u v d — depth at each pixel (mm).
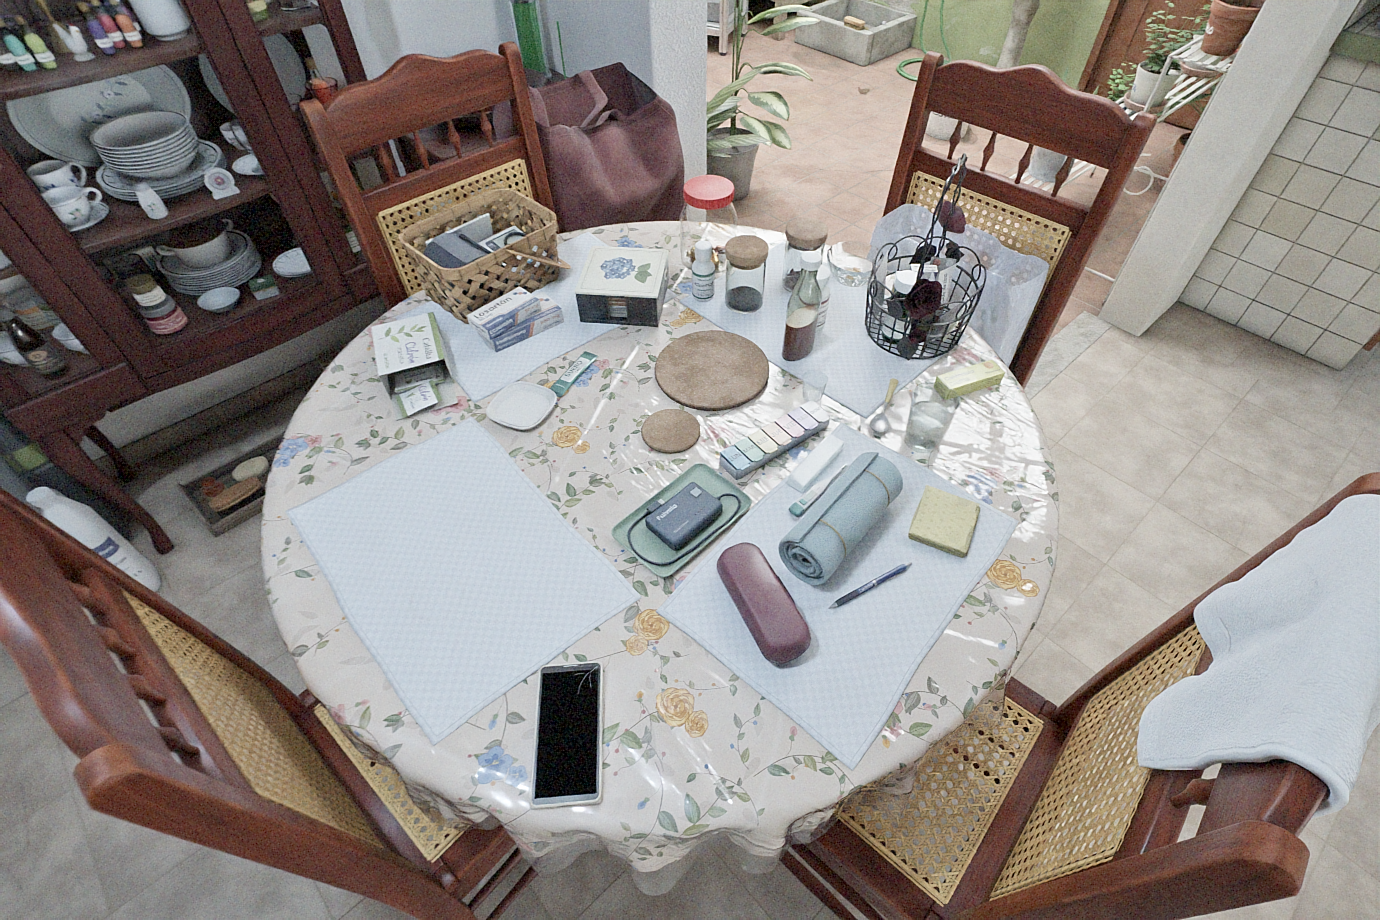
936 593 916
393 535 980
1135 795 651
